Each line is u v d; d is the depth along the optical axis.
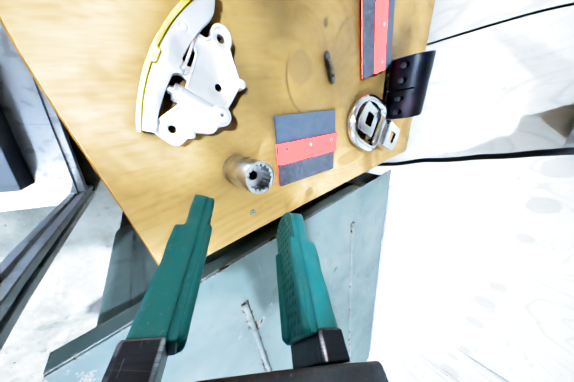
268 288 0.258
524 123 0.288
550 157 0.282
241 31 0.153
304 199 0.259
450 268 0.448
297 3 0.174
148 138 0.136
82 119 0.115
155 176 0.145
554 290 0.332
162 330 0.060
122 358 0.053
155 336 0.059
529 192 0.311
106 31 0.111
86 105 0.114
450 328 0.509
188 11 0.123
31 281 0.303
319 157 0.247
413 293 0.555
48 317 0.816
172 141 0.139
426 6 0.298
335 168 0.281
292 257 0.101
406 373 0.724
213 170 0.170
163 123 0.133
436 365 0.596
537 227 0.319
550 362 0.374
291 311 0.095
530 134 0.288
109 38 0.113
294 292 0.095
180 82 0.138
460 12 0.296
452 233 0.415
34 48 0.099
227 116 0.145
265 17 0.161
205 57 0.137
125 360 0.053
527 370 0.410
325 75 0.217
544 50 0.254
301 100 0.207
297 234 0.112
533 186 0.305
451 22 0.306
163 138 0.135
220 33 0.140
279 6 0.165
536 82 0.268
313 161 0.242
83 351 0.148
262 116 0.184
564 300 0.327
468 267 0.418
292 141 0.208
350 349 0.562
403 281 0.565
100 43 0.111
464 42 0.303
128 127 0.128
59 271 0.794
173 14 0.119
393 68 0.265
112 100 0.120
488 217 0.360
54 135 0.586
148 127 0.126
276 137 0.196
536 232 0.322
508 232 0.348
